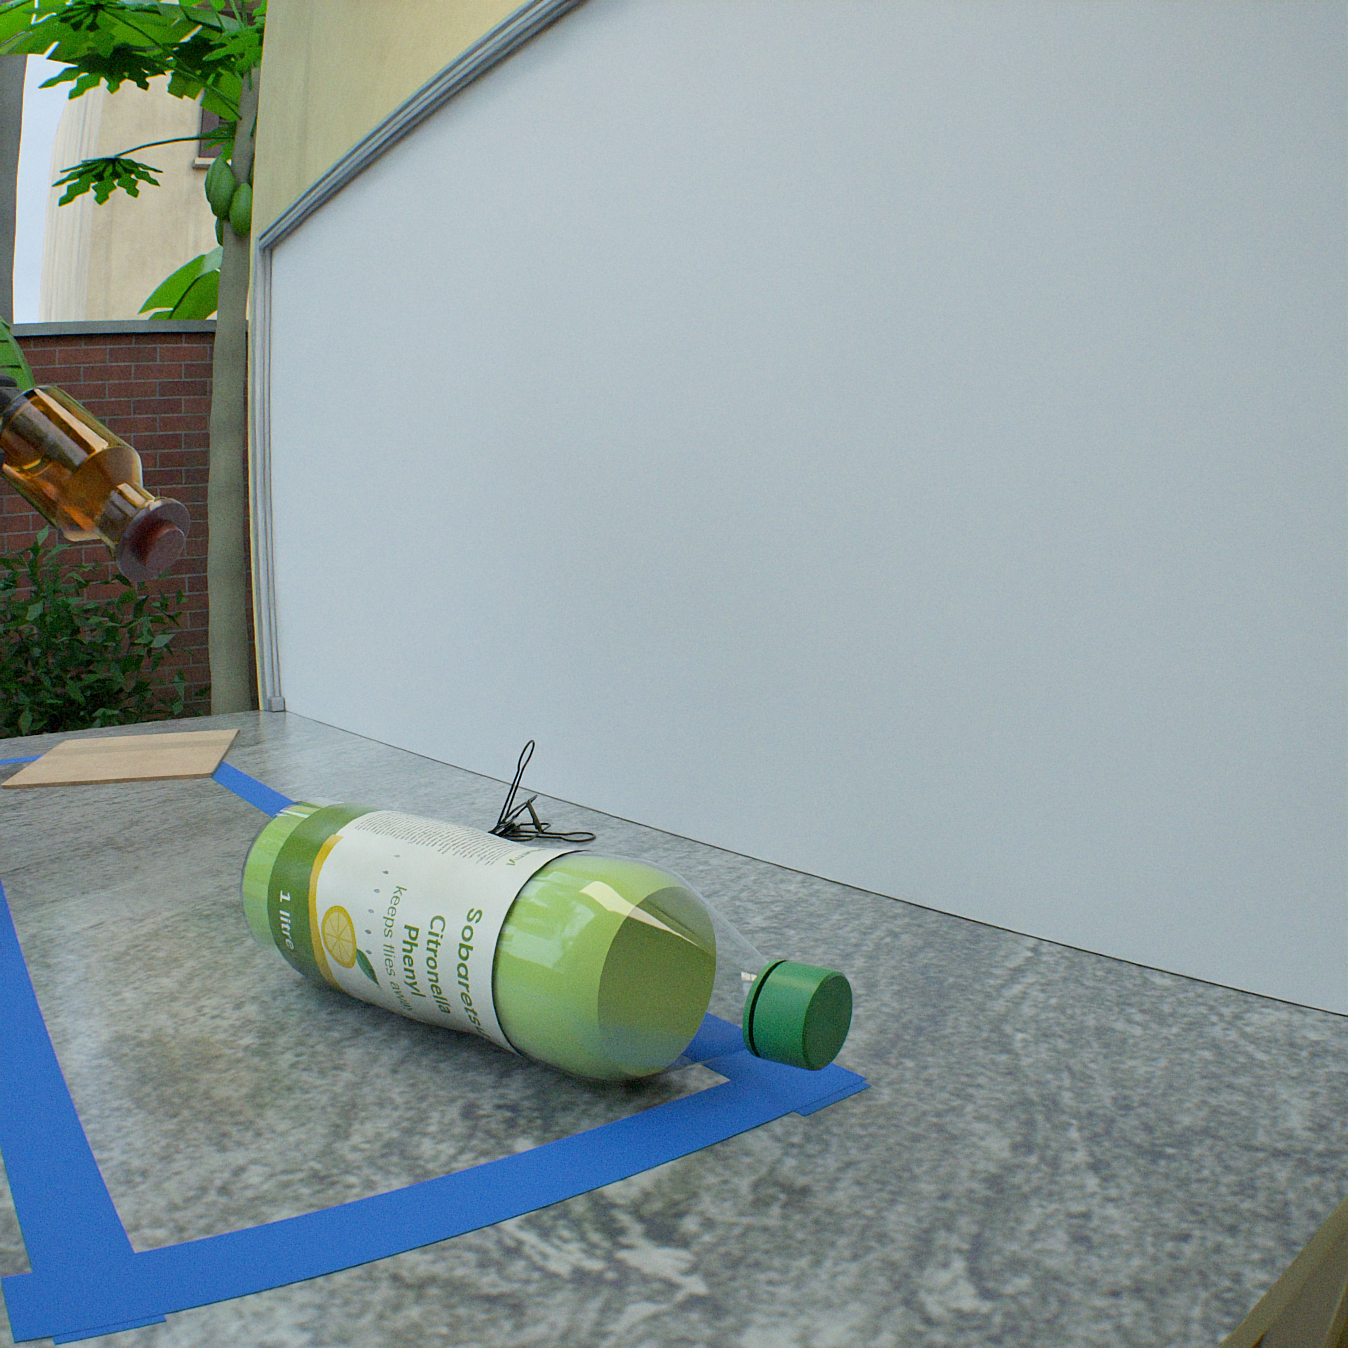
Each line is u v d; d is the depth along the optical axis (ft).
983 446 1.678
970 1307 0.801
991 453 1.667
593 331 2.512
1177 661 1.438
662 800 2.472
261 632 4.647
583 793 2.737
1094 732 1.566
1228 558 1.354
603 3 2.345
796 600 2.066
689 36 2.113
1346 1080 1.070
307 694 4.395
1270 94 1.162
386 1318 0.815
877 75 1.727
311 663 4.317
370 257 3.553
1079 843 1.602
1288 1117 1.019
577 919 1.189
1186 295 1.344
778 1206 0.992
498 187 2.814
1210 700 1.400
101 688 12.960
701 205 2.154
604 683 2.614
